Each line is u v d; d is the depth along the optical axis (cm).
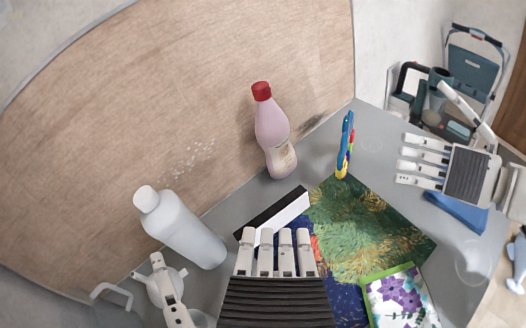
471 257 28.0
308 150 53.8
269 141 40.9
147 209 25.4
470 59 85.7
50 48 15.1
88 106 22.2
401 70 71.2
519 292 57.2
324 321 11.4
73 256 28.7
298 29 38.1
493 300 68.4
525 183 14.0
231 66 34.2
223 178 46.4
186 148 36.9
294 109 49.5
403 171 44.0
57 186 22.9
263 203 46.9
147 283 32.8
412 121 81.0
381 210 39.4
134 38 22.0
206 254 35.4
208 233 35.4
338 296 31.4
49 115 18.4
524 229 17.3
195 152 38.6
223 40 30.7
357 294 30.8
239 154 45.9
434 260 30.6
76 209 26.7
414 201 39.0
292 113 49.8
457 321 21.9
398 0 55.0
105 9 17.8
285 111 48.0
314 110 54.3
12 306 13.3
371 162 47.5
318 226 40.5
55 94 17.9
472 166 22.5
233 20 29.6
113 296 37.3
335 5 39.8
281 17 34.3
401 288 28.1
